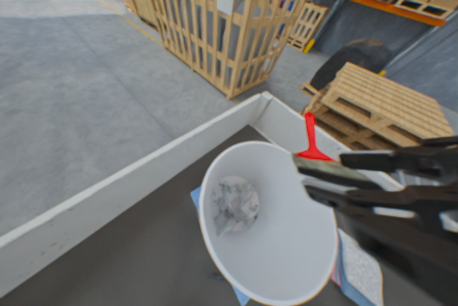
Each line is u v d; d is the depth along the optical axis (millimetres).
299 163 132
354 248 478
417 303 449
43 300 333
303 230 272
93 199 294
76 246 397
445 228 51
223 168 395
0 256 229
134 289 367
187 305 366
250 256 279
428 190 54
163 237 441
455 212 53
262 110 650
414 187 58
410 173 91
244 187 572
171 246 431
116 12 4005
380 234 51
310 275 191
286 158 308
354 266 442
